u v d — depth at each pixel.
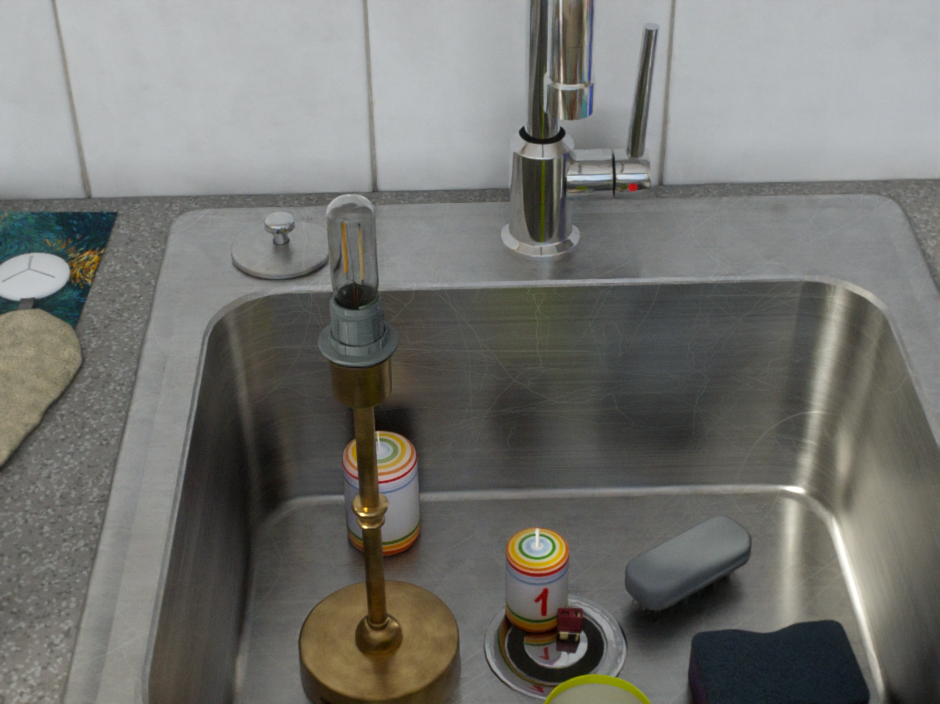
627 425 1.097
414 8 1.046
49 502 0.875
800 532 1.092
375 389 0.849
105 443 0.914
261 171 1.118
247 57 1.064
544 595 0.996
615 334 1.056
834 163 1.126
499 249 1.064
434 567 1.069
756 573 1.062
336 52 1.064
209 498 0.958
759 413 1.094
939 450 0.902
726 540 1.038
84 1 1.037
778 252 1.057
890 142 1.117
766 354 1.068
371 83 1.080
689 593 1.022
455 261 1.053
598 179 1.026
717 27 1.060
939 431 0.911
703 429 1.101
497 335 1.054
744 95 1.091
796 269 1.041
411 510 1.064
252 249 1.053
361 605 1.006
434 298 1.037
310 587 1.056
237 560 1.032
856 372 1.046
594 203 1.105
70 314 1.013
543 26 0.965
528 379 1.074
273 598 1.048
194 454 0.924
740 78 1.083
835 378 1.063
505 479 1.120
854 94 1.093
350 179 1.124
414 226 1.087
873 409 1.025
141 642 0.789
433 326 1.049
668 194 1.121
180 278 1.040
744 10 1.053
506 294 1.037
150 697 0.772
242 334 1.033
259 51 1.062
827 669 0.948
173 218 1.103
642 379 1.076
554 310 1.045
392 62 1.069
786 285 1.038
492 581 1.058
